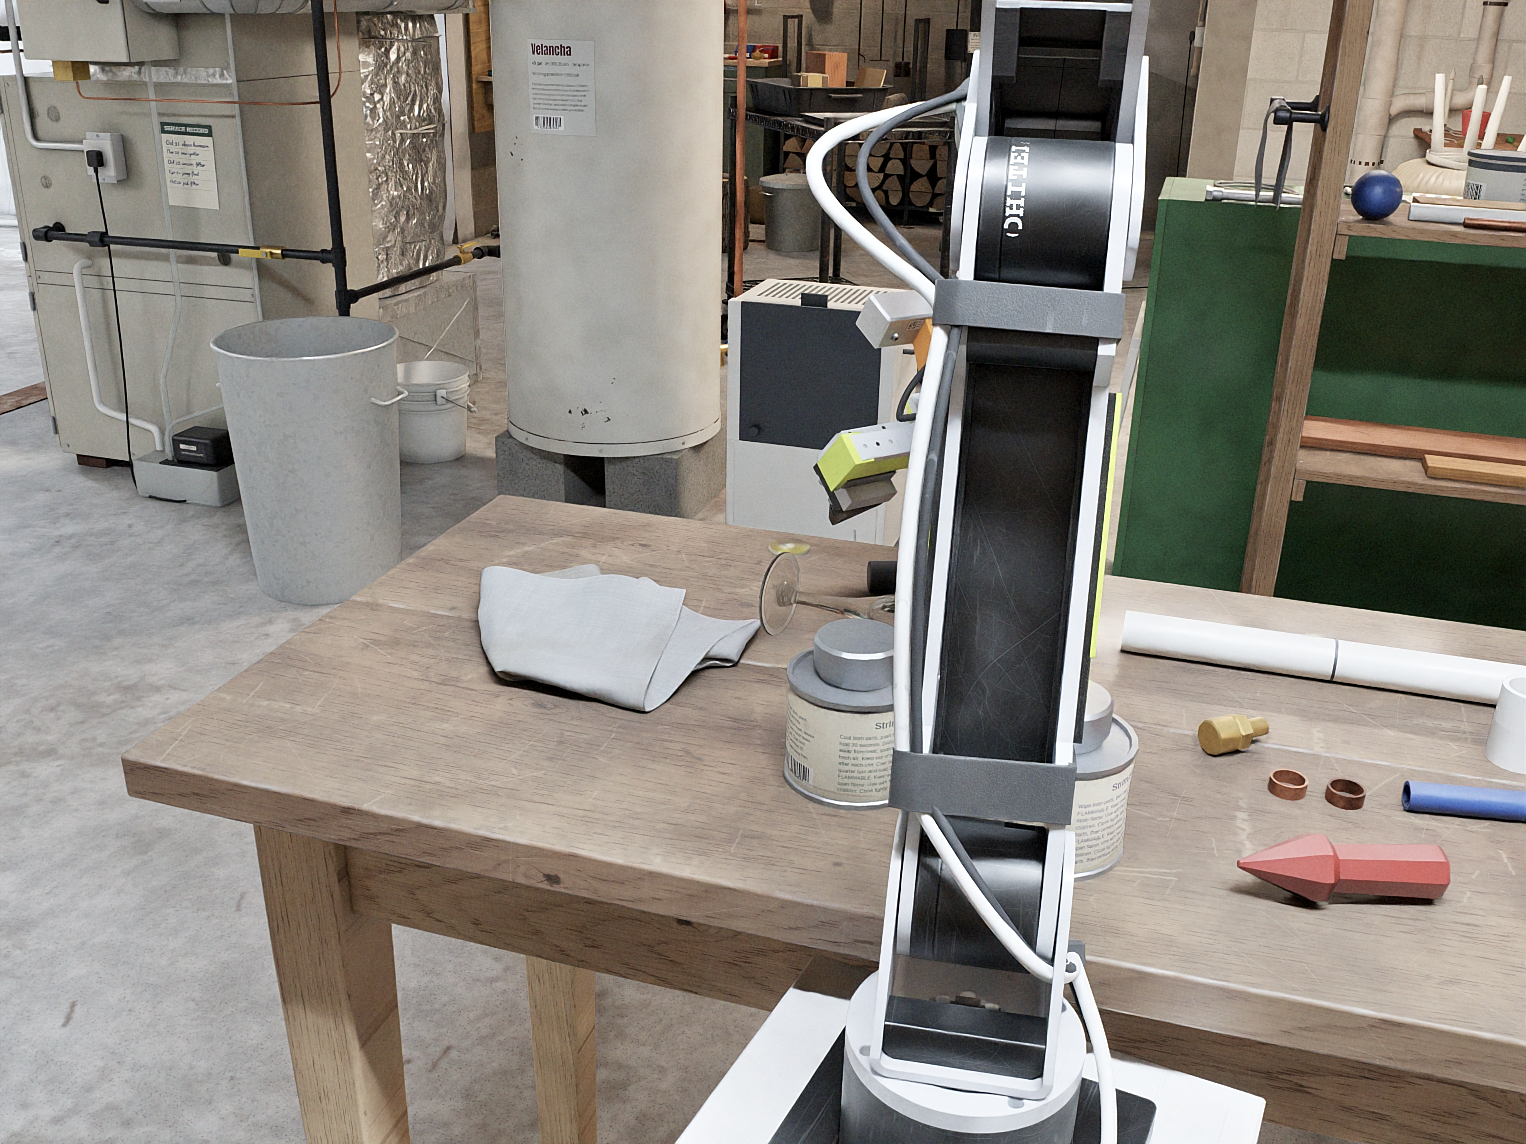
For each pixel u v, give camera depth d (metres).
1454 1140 0.661
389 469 3.010
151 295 3.535
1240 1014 0.607
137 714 2.547
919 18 7.980
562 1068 1.263
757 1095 0.622
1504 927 0.643
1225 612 0.971
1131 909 0.653
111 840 2.171
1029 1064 0.509
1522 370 2.591
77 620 2.913
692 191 3.200
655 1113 1.670
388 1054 0.903
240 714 0.808
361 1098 0.879
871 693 0.718
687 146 3.149
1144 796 0.745
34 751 2.415
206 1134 1.619
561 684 0.827
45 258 3.596
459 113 7.004
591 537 1.078
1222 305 2.716
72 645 2.804
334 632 0.913
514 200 3.205
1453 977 0.609
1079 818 0.658
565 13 2.967
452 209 7.115
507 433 3.517
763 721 0.814
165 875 2.090
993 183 0.499
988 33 0.511
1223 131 5.999
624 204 3.124
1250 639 0.877
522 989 1.873
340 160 3.682
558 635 0.881
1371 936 0.636
